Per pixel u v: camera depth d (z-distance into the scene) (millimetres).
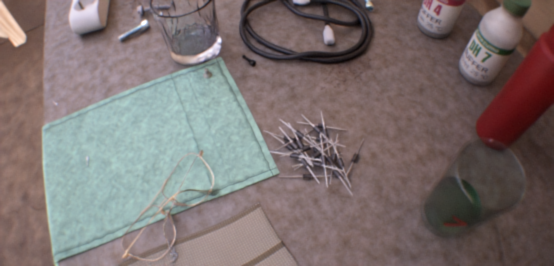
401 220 342
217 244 334
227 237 337
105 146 395
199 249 331
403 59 459
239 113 415
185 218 350
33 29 1747
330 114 414
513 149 380
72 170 378
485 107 414
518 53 467
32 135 1352
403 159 379
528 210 338
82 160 386
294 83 440
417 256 321
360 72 447
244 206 356
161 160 384
